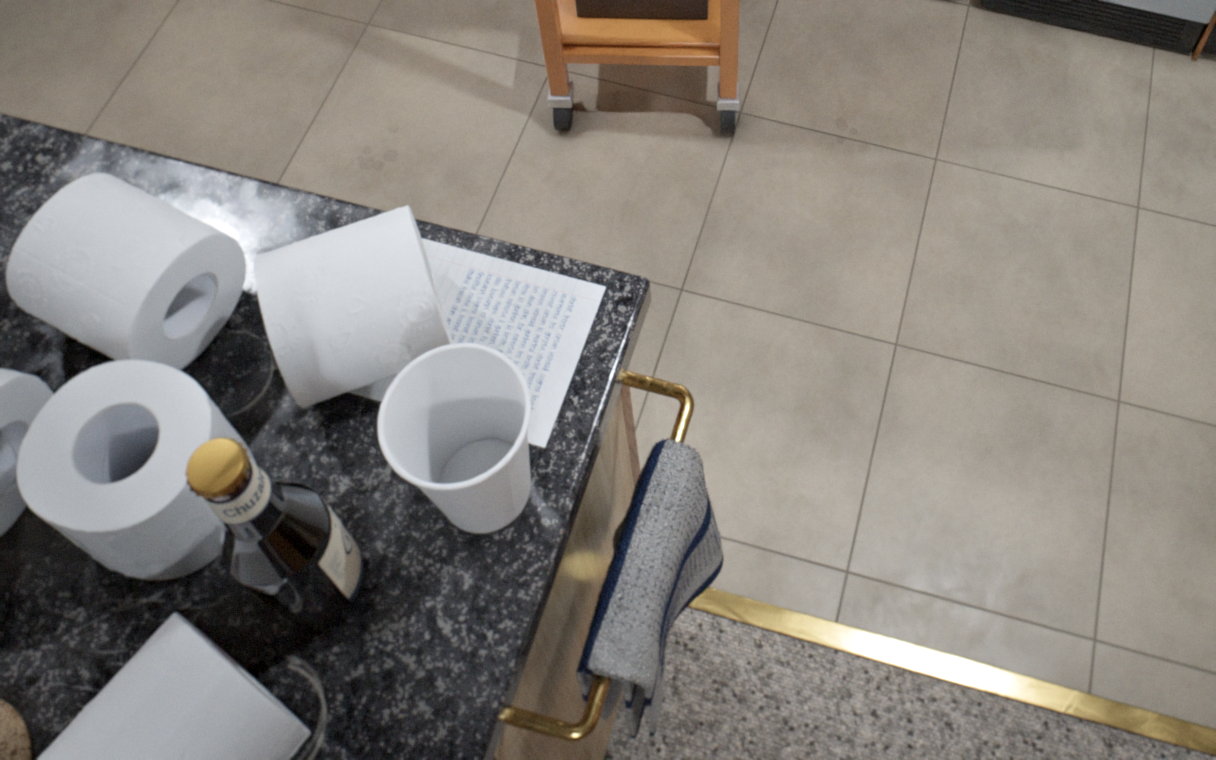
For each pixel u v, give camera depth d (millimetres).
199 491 668
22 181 1025
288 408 926
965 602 1732
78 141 1049
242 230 1008
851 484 1818
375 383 940
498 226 2034
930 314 1979
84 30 2220
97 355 943
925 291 2002
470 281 991
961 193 2110
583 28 2002
